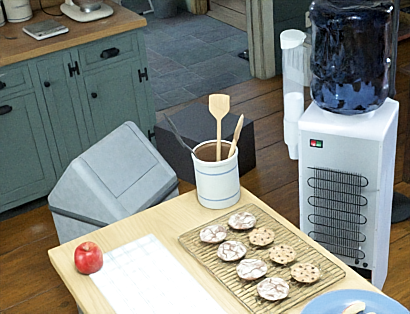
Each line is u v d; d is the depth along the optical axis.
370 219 2.364
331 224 2.437
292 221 3.178
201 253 1.680
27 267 3.067
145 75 3.443
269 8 4.431
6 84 3.067
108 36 3.239
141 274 1.629
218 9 6.203
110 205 2.195
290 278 1.565
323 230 2.471
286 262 1.581
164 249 1.707
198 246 1.679
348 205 2.349
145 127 3.581
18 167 3.276
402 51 4.883
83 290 1.600
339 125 2.233
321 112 2.329
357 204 2.332
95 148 2.258
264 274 1.586
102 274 1.644
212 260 1.651
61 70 3.186
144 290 1.575
